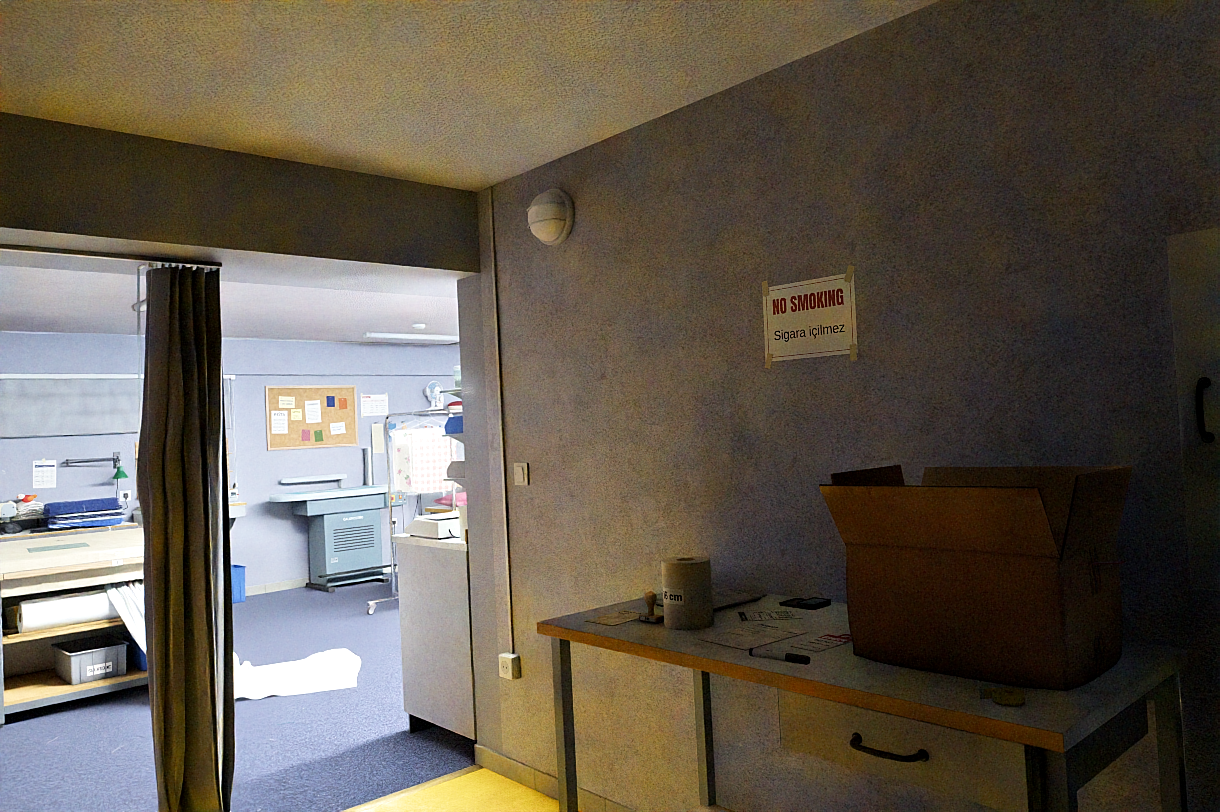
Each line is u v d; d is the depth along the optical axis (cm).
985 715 142.0
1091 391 187.1
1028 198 196.1
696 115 268.4
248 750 392.5
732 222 258.7
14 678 491.4
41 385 696.0
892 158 220.4
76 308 591.9
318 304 627.0
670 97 264.2
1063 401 191.3
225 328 729.2
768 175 248.8
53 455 703.4
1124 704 150.2
